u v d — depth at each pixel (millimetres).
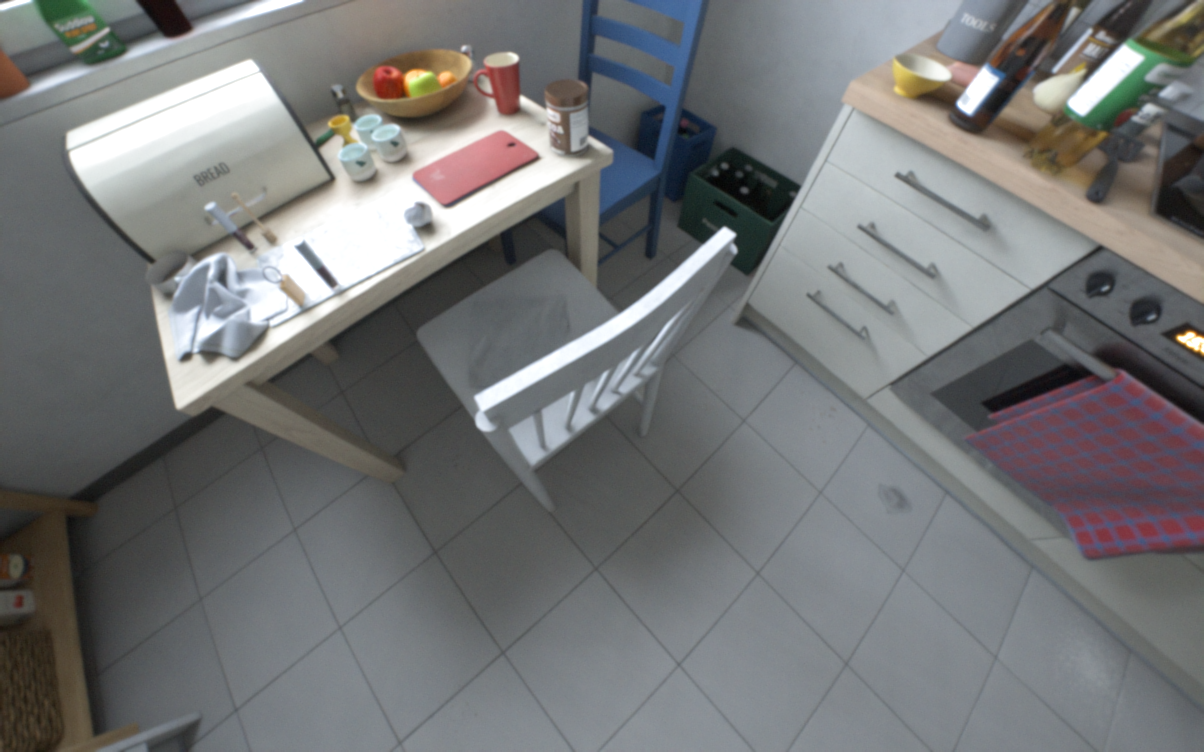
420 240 660
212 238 656
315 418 768
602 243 1659
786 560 1042
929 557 1030
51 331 761
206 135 601
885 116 652
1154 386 547
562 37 1205
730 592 1003
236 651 894
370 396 1295
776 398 1304
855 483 1151
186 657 878
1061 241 570
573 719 852
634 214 1754
